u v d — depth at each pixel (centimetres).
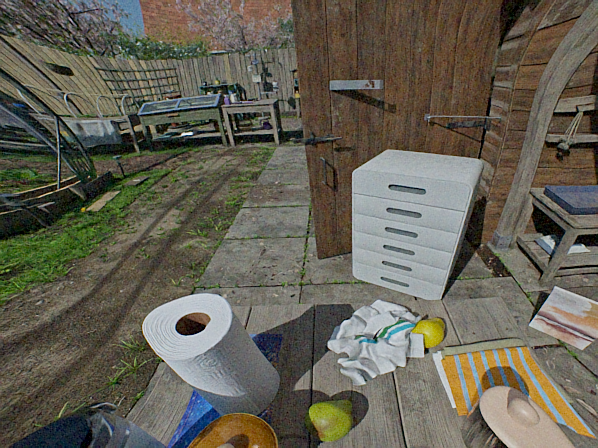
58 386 127.3
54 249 222.2
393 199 138.8
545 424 34.9
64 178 365.9
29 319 160.9
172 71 656.9
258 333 65.2
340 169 165.7
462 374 51.6
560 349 130.9
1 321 162.9
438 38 137.9
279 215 266.6
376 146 164.9
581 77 143.5
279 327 66.6
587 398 114.7
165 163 424.1
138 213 280.0
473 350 56.3
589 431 44.8
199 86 686.1
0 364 141.1
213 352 33.2
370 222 151.9
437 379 53.3
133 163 437.2
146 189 336.0
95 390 122.6
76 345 142.9
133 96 686.6
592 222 141.0
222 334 34.4
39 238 242.1
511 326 63.6
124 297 174.5
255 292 178.0
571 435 45.7
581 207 144.0
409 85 150.0
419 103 157.9
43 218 269.5
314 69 129.8
